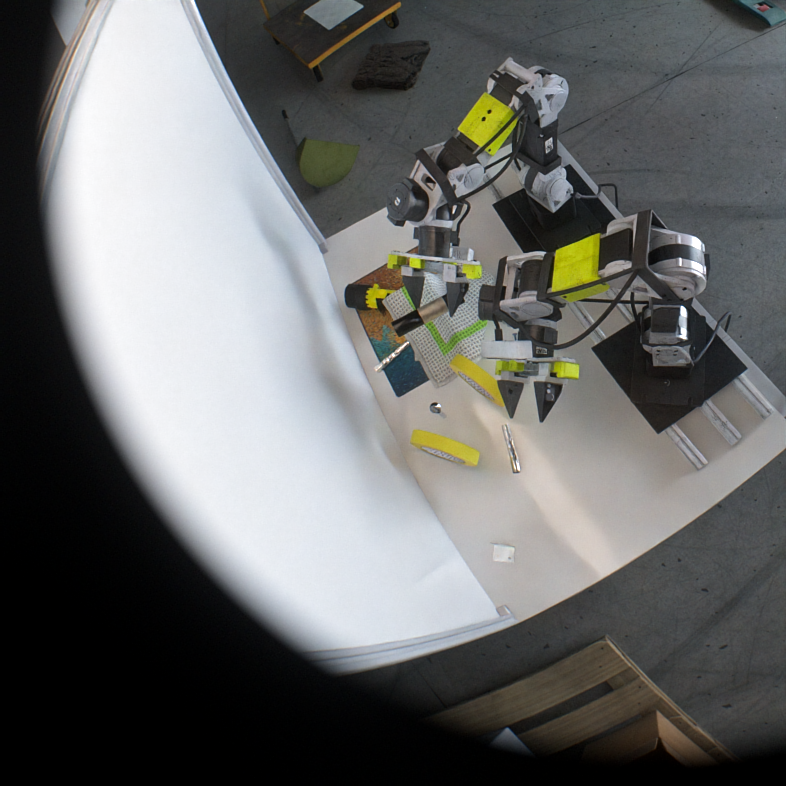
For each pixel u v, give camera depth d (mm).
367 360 946
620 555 728
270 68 3024
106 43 326
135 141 356
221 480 252
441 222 838
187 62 598
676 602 1276
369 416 775
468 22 3291
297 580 252
